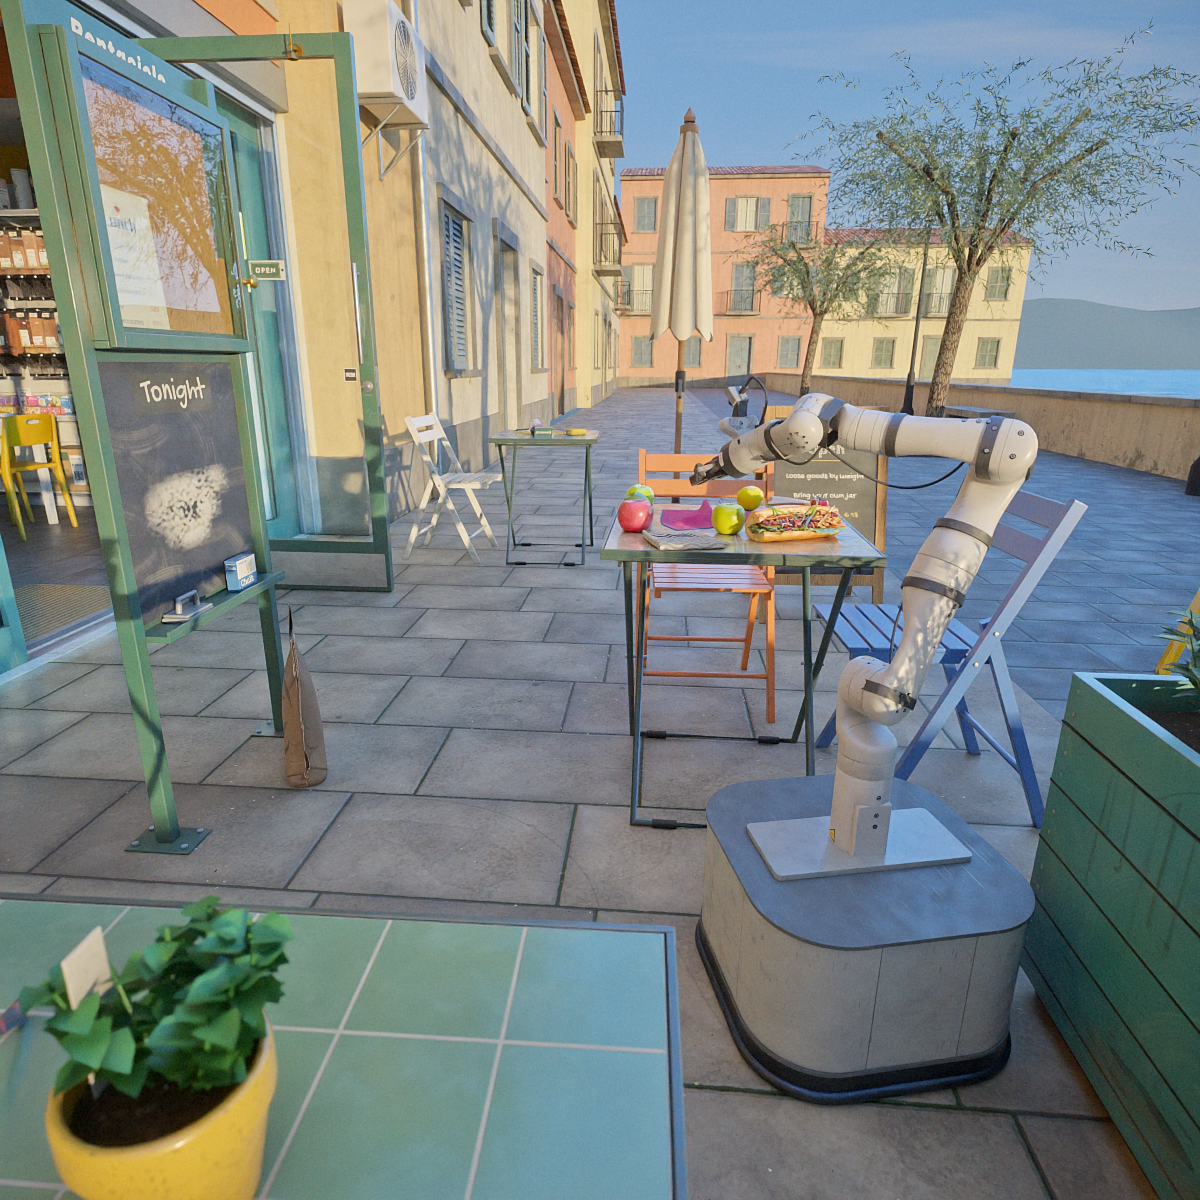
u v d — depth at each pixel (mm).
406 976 497
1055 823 1293
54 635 3223
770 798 1478
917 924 1146
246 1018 316
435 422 4626
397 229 5566
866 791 1257
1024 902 1194
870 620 2007
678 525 1888
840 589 1738
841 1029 1149
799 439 1320
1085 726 1212
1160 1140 1010
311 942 526
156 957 347
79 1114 334
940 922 1151
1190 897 968
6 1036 451
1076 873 1225
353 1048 445
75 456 6051
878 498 3341
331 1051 443
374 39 4405
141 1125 326
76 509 5995
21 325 5900
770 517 1724
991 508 1217
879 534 3352
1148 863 1051
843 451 3338
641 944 526
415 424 4301
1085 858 1201
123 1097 339
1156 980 1026
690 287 4134
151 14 3231
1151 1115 1029
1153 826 1042
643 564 2102
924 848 1311
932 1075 1202
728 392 1474
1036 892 1349
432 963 508
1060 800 1279
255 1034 345
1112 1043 1119
